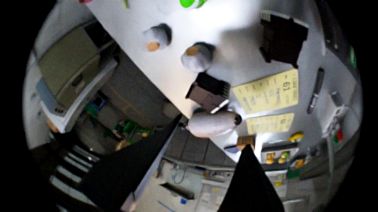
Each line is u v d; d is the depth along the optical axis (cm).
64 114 57.1
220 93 19.1
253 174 6.3
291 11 6.1
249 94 21.3
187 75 22.9
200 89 18.7
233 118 23.1
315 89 11.8
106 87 242.7
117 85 212.6
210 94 18.9
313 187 17.2
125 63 149.3
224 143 46.3
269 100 20.4
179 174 219.0
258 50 13.8
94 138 1273.2
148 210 167.3
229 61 17.4
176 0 11.0
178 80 24.8
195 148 170.7
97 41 107.1
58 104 37.2
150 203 184.4
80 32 45.5
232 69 18.4
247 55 15.3
